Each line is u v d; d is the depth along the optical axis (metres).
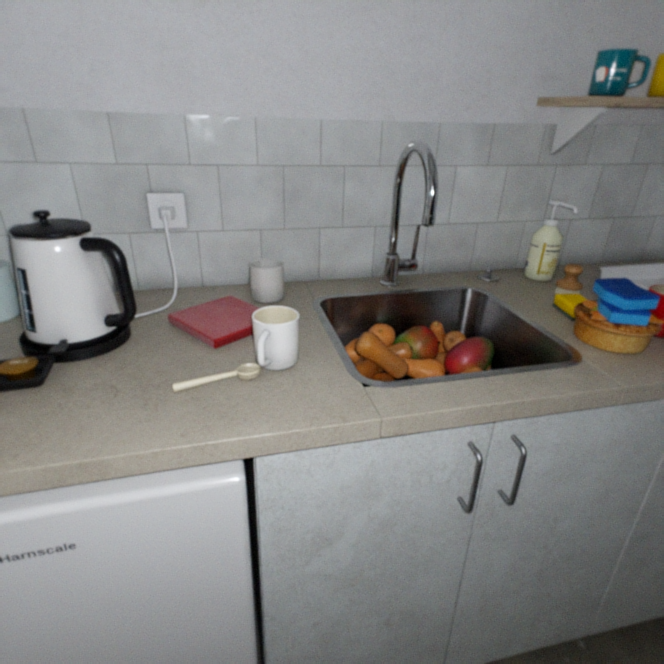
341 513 0.794
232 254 1.147
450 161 1.185
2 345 0.859
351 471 0.757
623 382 0.808
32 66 0.904
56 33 0.892
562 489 0.920
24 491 0.593
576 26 1.128
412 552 0.888
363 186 1.156
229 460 0.653
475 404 0.733
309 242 1.184
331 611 0.902
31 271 0.760
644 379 0.820
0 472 0.574
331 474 0.749
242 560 0.733
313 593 0.866
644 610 1.224
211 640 0.796
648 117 1.280
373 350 0.984
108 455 0.604
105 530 0.641
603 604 1.158
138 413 0.686
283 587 0.837
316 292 1.152
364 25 1.013
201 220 1.094
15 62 0.896
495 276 1.282
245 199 1.099
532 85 1.161
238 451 0.650
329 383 0.774
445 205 1.234
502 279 1.283
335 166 1.118
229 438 0.640
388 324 1.191
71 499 0.620
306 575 0.839
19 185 0.976
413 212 1.220
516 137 1.203
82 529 0.630
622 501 0.988
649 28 1.176
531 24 1.100
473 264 1.336
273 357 0.786
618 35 1.163
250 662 0.849
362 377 0.792
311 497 0.760
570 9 1.108
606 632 1.335
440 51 1.074
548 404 0.767
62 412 0.683
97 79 0.937
